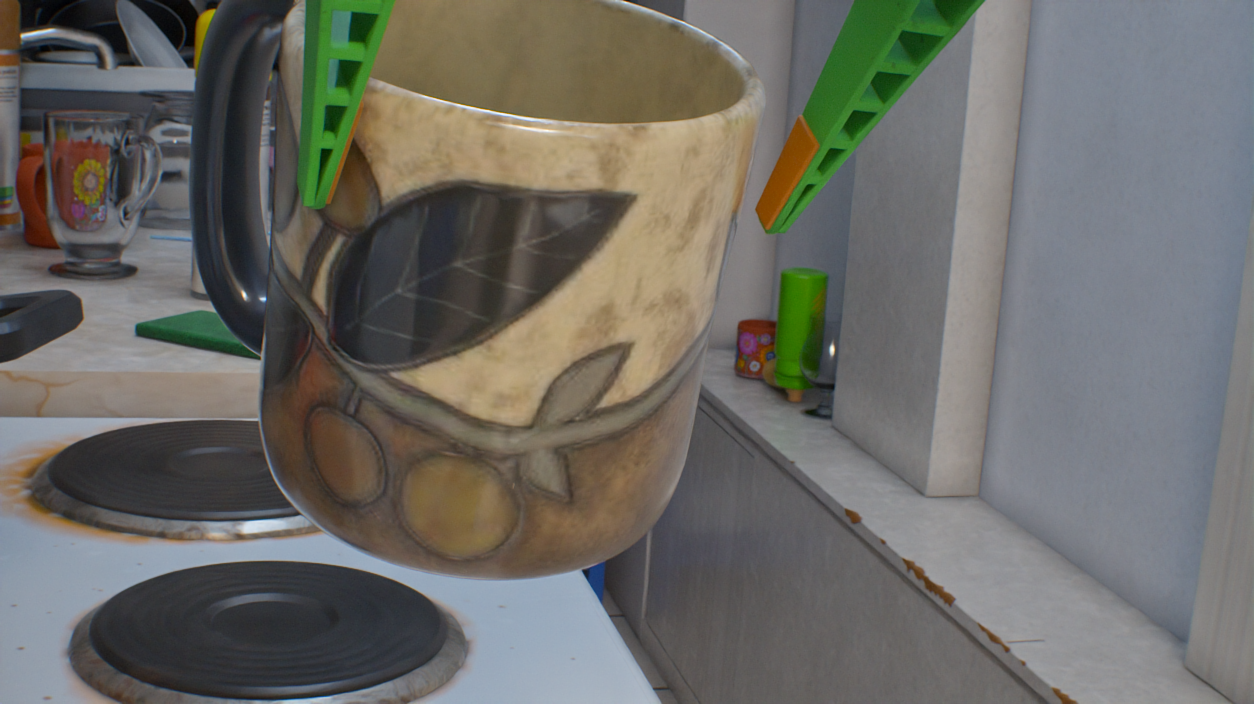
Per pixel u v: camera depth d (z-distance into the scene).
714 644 2.580
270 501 0.817
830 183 2.655
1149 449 1.728
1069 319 1.899
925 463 2.107
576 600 0.742
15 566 0.730
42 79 2.054
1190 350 1.655
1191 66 1.654
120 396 0.998
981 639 1.668
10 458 0.889
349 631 0.661
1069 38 1.901
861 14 0.313
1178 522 1.671
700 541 2.661
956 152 2.026
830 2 2.660
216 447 0.903
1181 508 1.666
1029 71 1.997
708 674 2.609
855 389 2.343
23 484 0.846
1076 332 1.883
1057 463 1.922
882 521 1.995
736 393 2.600
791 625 2.235
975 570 1.837
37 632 0.660
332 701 0.606
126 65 2.178
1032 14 1.989
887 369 2.231
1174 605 1.674
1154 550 1.714
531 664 0.668
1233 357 1.515
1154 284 1.722
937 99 2.081
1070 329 1.897
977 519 2.026
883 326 2.247
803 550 2.194
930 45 0.312
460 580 0.757
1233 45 1.581
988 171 2.025
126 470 0.849
